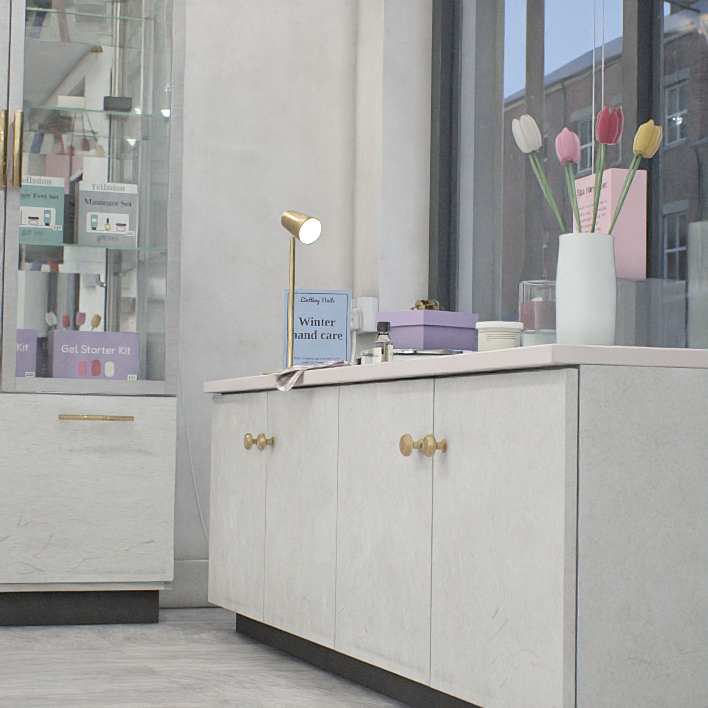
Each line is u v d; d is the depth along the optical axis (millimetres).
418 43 4311
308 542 3085
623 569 2129
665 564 2149
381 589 2716
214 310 4323
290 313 3572
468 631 2378
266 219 4379
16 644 3463
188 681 2979
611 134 2250
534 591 2181
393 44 4289
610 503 2127
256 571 3401
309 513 3085
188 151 4319
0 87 3778
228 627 3838
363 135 4401
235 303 4342
